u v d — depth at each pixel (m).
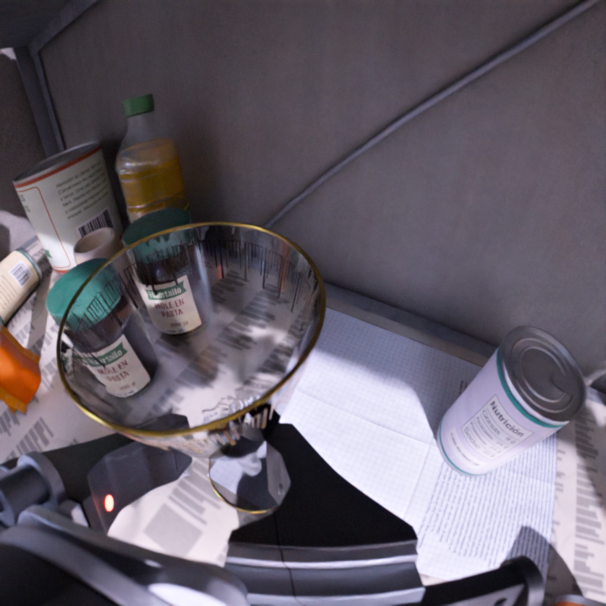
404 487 0.192
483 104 0.158
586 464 0.175
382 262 0.310
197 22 0.195
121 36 0.229
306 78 0.210
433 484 0.191
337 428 0.231
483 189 0.204
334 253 0.334
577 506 0.150
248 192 0.332
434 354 0.282
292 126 0.251
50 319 0.306
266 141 0.275
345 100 0.211
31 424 0.203
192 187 0.367
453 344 0.291
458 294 0.285
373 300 0.338
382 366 0.274
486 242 0.233
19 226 0.461
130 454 0.091
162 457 0.104
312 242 0.338
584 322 0.211
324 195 0.290
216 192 0.354
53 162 0.304
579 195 0.154
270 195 0.321
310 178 0.284
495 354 0.160
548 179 0.164
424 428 0.227
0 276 0.271
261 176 0.308
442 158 0.207
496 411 0.145
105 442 0.088
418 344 0.292
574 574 0.112
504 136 0.165
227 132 0.285
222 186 0.343
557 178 0.159
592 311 0.200
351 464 0.208
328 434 0.227
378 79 0.185
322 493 0.070
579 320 0.214
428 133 0.198
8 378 0.197
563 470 0.177
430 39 0.142
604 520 0.134
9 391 0.199
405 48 0.156
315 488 0.073
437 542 0.156
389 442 0.220
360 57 0.177
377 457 0.212
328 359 0.279
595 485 0.158
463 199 0.221
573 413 0.117
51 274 0.377
